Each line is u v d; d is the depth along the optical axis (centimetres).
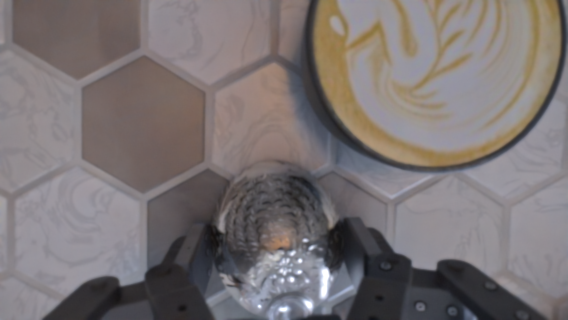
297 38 17.1
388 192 17.8
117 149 16.9
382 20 11.7
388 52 11.8
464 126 12.1
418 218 18.0
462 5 11.9
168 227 17.2
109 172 16.9
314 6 11.5
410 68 11.9
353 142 11.8
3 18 16.2
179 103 16.9
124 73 16.7
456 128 12.1
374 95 11.8
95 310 10.2
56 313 10.1
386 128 11.9
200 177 17.2
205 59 16.9
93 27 16.5
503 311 9.5
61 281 17.0
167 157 17.0
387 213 17.9
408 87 11.9
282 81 17.2
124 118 16.8
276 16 17.0
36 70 16.4
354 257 14.5
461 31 11.9
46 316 9.9
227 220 15.1
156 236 17.2
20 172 16.6
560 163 18.4
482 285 10.6
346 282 18.0
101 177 16.9
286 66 17.2
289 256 14.3
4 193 16.6
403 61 11.8
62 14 16.4
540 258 18.6
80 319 9.8
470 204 18.2
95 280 11.3
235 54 17.0
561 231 18.6
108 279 11.7
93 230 17.0
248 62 17.1
